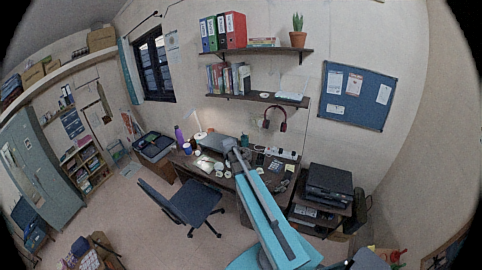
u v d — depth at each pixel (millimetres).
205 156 1319
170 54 1330
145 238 1273
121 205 1630
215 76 1038
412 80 450
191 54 1222
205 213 1154
